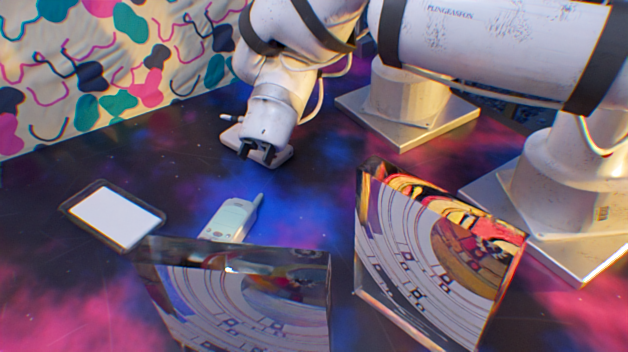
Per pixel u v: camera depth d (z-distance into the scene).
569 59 0.319
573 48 0.314
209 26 0.785
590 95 0.328
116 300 0.498
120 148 0.726
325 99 0.808
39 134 0.726
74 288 0.514
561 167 0.485
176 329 0.359
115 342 0.458
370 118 0.721
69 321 0.480
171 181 0.653
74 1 0.649
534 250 0.504
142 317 0.479
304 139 0.716
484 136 0.694
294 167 0.662
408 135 0.679
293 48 0.547
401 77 0.669
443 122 0.700
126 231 0.577
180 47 0.777
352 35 0.567
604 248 0.493
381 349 0.436
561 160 0.483
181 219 0.591
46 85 0.691
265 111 0.574
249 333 0.343
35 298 0.506
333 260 0.524
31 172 0.690
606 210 0.478
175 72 0.798
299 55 0.582
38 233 0.586
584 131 0.371
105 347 0.454
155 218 0.592
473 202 0.563
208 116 0.786
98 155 0.714
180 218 0.592
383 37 0.376
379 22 0.369
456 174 0.629
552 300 0.466
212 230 0.541
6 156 0.717
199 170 0.669
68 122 0.742
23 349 0.458
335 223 0.569
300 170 0.656
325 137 0.716
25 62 0.658
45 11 0.636
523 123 1.957
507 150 0.664
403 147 0.664
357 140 0.705
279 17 0.508
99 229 0.582
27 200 0.639
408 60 0.387
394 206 0.351
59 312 0.490
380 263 0.414
